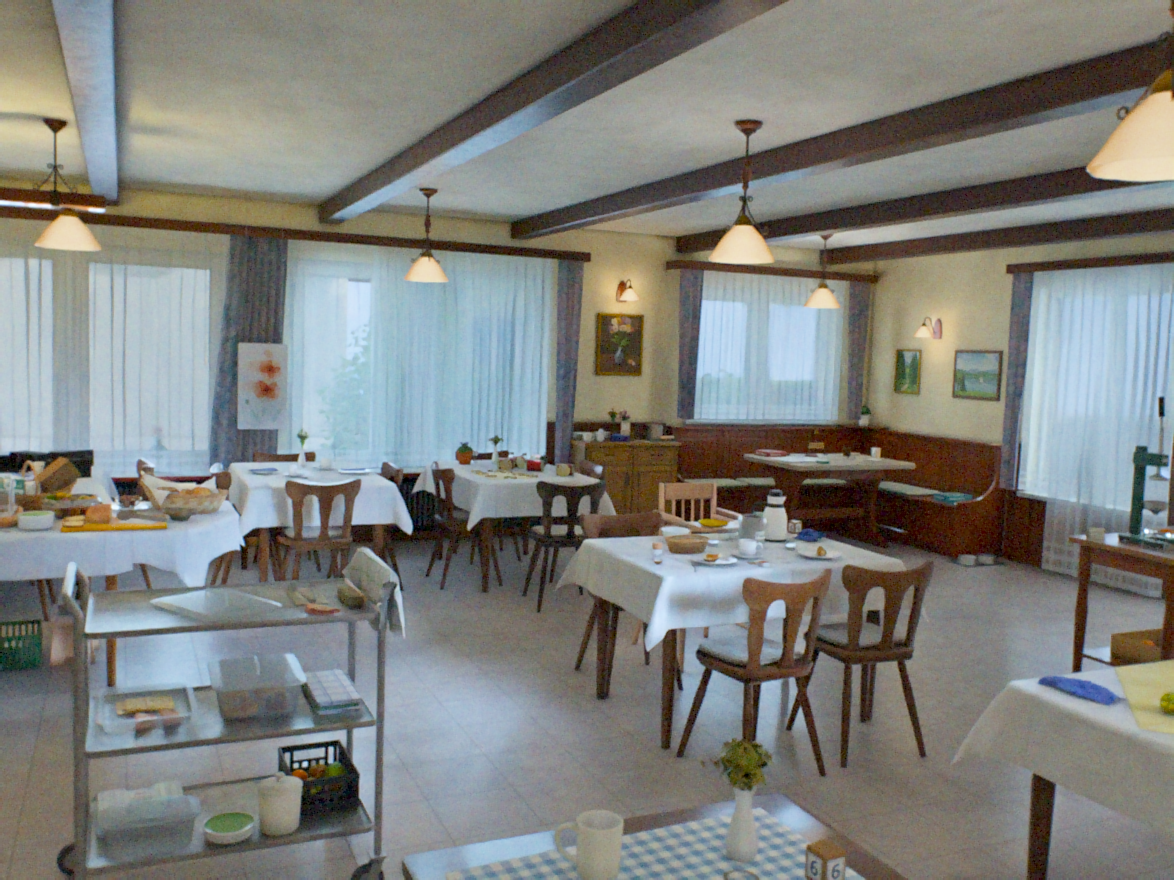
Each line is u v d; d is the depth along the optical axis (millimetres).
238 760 4058
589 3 3181
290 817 3014
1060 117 3827
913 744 4493
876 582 4182
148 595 3154
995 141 4936
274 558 6902
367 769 4018
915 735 4364
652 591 4245
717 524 5268
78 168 6795
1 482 5013
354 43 3703
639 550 4695
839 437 10384
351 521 6289
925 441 9693
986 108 3982
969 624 6594
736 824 1852
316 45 3746
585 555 4864
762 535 4818
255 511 6217
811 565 4500
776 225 8051
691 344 9468
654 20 3034
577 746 4329
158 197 7717
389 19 3412
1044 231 7692
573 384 9030
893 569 4642
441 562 7873
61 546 4561
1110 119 4416
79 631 2704
